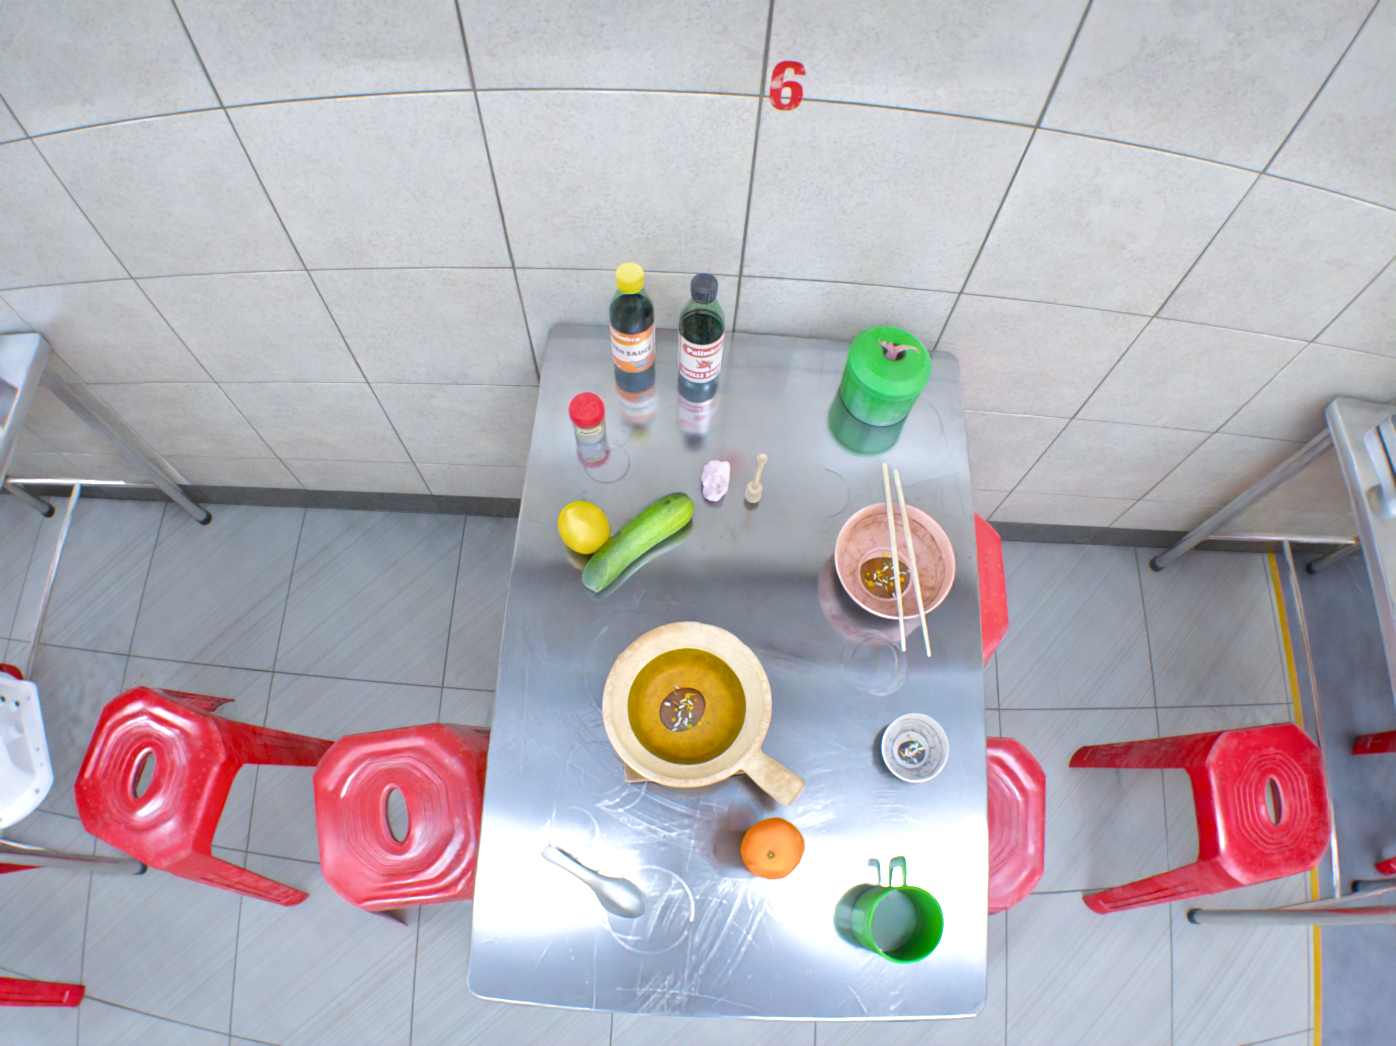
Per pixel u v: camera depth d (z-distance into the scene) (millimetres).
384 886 1159
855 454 1119
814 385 1159
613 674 910
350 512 1878
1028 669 1774
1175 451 1457
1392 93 666
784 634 1020
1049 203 921
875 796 946
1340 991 1465
